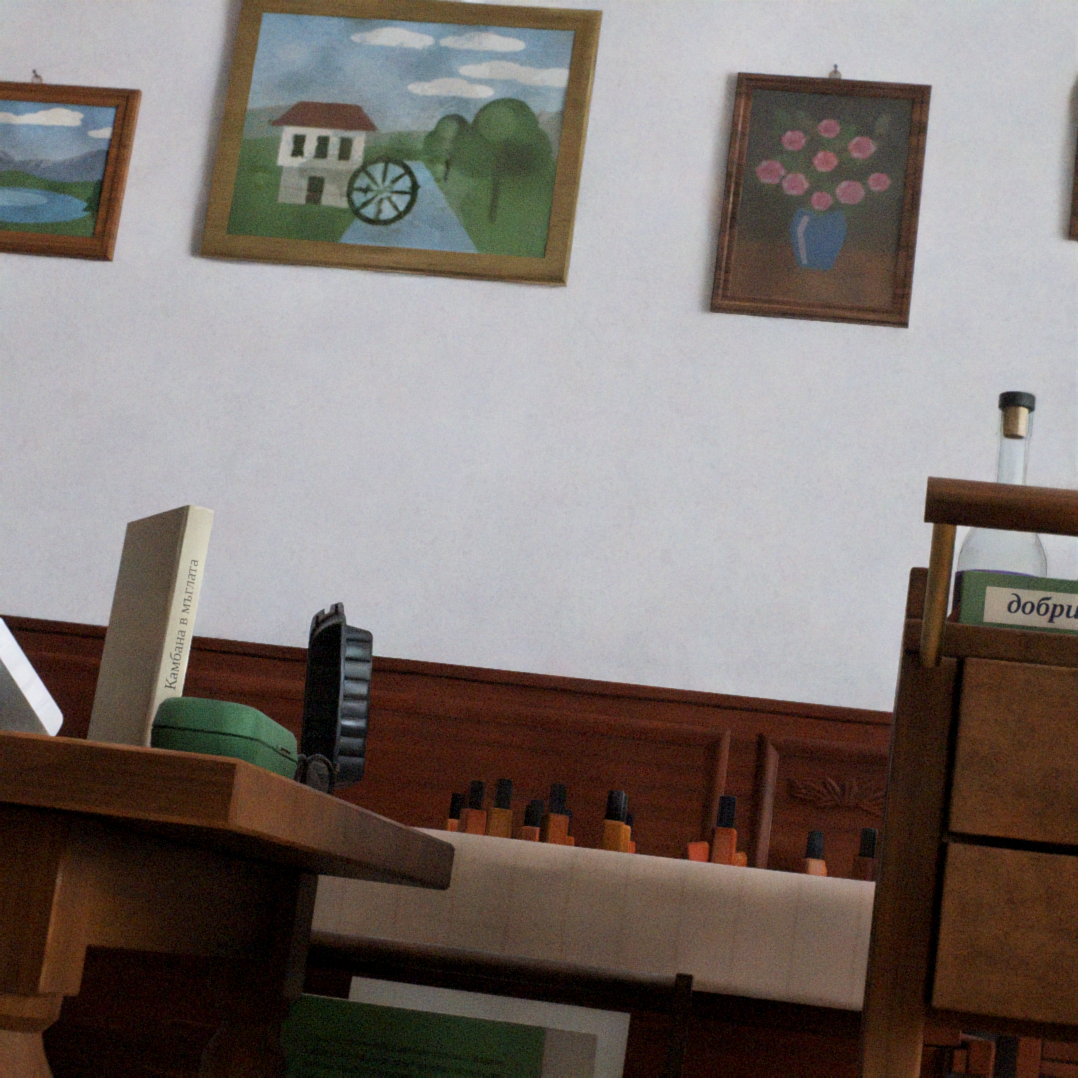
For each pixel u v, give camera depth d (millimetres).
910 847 1124
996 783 1109
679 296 3014
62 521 3072
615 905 1997
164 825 1159
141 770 1111
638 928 1990
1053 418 2907
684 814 2818
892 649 2874
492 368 3030
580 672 2925
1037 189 2975
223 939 1496
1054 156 2981
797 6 3078
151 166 3165
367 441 3033
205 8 3206
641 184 3055
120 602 1455
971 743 1115
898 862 1123
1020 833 1102
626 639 2926
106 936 1263
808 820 2795
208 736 1186
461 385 3031
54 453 3094
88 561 3054
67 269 3150
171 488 3059
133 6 3223
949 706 1136
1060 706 1112
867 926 1962
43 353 3128
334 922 2031
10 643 2416
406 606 2977
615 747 2848
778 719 2827
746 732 2829
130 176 3167
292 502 3030
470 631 2958
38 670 2979
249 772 1118
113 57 3210
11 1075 1123
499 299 3049
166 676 1359
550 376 3016
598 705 2863
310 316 3083
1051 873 1096
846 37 3058
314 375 3064
